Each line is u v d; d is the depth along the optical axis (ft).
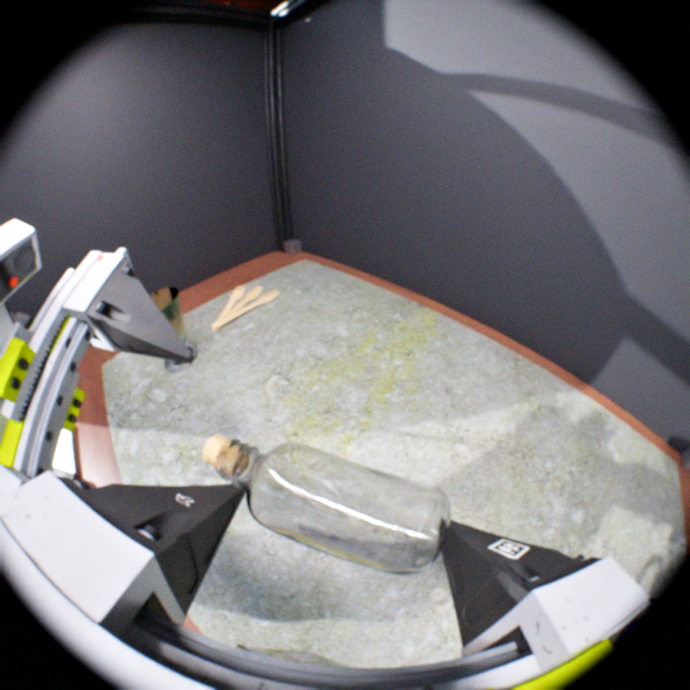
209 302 1.673
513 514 0.615
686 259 0.302
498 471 0.752
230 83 1.078
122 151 0.887
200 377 1.130
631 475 0.541
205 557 0.179
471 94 0.688
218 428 0.923
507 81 0.517
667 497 0.352
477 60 0.518
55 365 0.231
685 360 0.420
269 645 0.343
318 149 1.540
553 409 0.924
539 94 0.462
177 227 1.557
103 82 0.437
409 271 1.652
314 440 0.899
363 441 0.894
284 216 2.128
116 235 1.199
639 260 0.529
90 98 0.451
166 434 0.878
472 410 0.971
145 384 1.083
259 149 1.664
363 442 0.891
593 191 0.574
